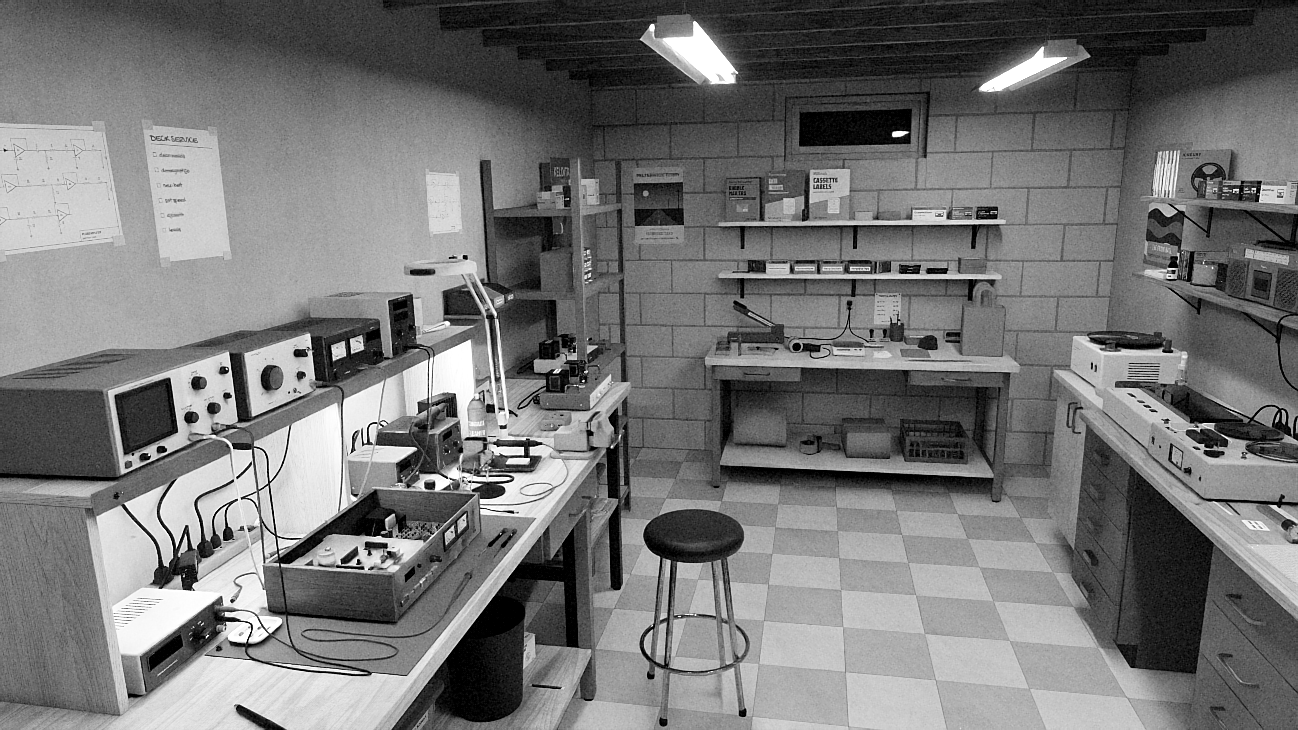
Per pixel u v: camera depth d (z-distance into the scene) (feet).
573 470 7.876
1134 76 14.510
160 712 4.363
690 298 16.947
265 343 5.436
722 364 14.772
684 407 17.472
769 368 14.661
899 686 9.392
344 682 4.596
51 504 4.122
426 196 9.618
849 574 12.042
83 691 4.350
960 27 11.190
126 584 5.520
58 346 4.981
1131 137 14.581
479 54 11.012
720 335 16.907
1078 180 15.129
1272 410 9.899
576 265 11.132
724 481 15.803
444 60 9.993
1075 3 9.715
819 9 9.046
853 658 9.953
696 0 9.245
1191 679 9.423
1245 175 10.657
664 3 9.316
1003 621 10.713
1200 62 11.998
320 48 7.514
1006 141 15.215
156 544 5.511
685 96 16.114
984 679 9.494
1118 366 11.412
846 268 16.238
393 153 8.848
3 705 4.446
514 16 9.658
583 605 8.958
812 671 9.706
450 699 8.221
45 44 4.851
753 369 14.719
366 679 4.620
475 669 7.686
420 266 6.972
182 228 5.927
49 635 4.310
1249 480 7.567
